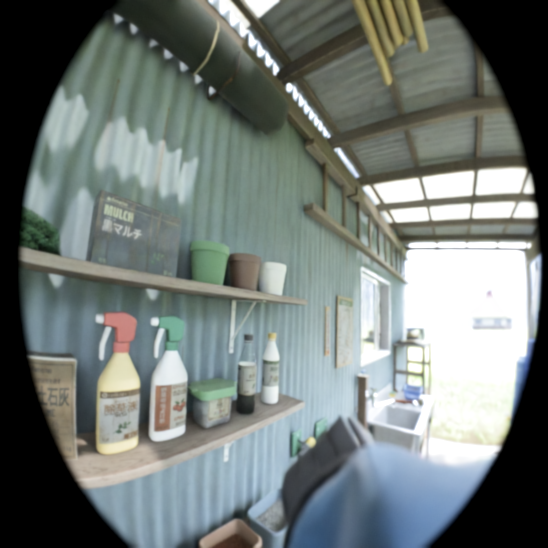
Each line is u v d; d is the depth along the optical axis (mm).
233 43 735
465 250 3328
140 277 462
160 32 605
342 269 1808
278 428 1111
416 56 1015
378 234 2364
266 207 1105
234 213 945
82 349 529
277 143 1197
